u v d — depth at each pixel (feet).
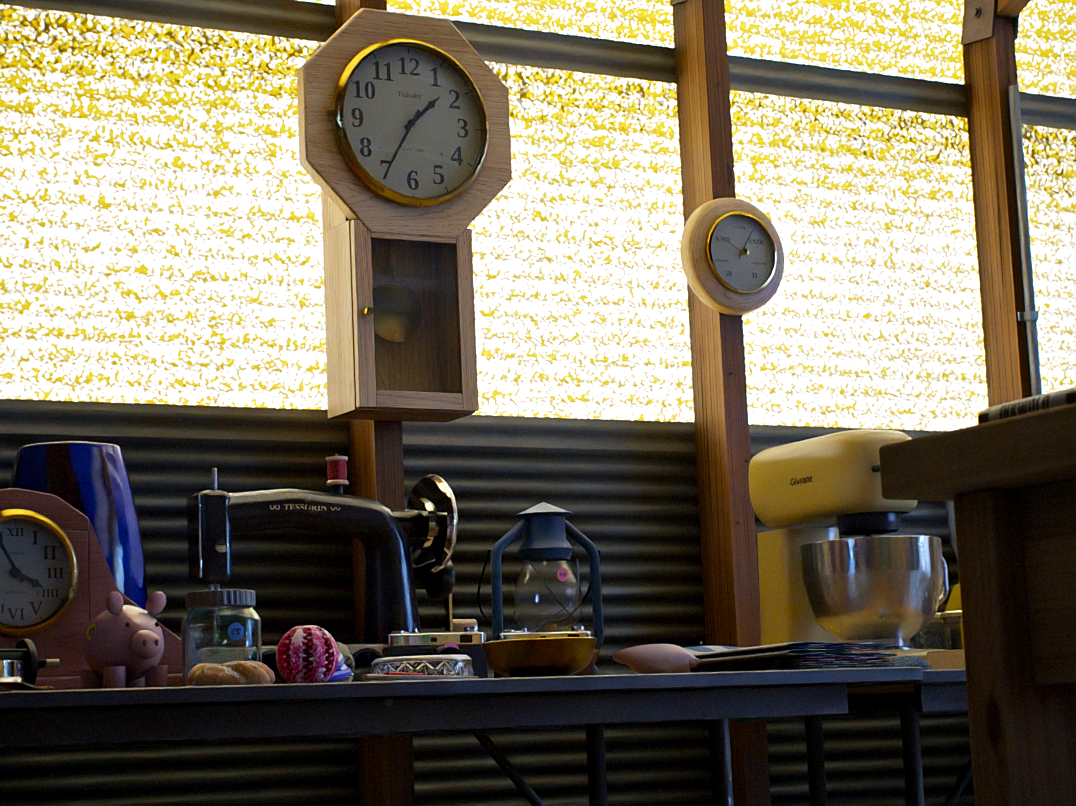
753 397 12.434
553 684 8.315
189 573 9.846
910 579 10.521
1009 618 5.011
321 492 10.113
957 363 13.160
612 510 11.897
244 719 7.952
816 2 13.050
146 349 10.806
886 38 13.257
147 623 8.224
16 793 10.203
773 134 12.769
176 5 11.144
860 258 12.950
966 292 13.269
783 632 11.114
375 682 7.982
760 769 11.738
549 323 11.890
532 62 12.090
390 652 9.444
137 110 10.973
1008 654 4.994
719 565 11.959
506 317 11.786
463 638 9.574
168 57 11.109
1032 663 5.020
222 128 11.188
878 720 12.525
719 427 12.004
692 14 12.373
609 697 8.661
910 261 13.117
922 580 10.556
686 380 12.260
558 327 11.909
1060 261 13.669
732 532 11.876
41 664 8.166
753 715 8.958
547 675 9.015
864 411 12.803
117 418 10.689
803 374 12.625
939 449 5.032
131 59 11.000
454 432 11.538
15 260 10.585
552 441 11.802
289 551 10.999
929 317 13.122
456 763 11.258
